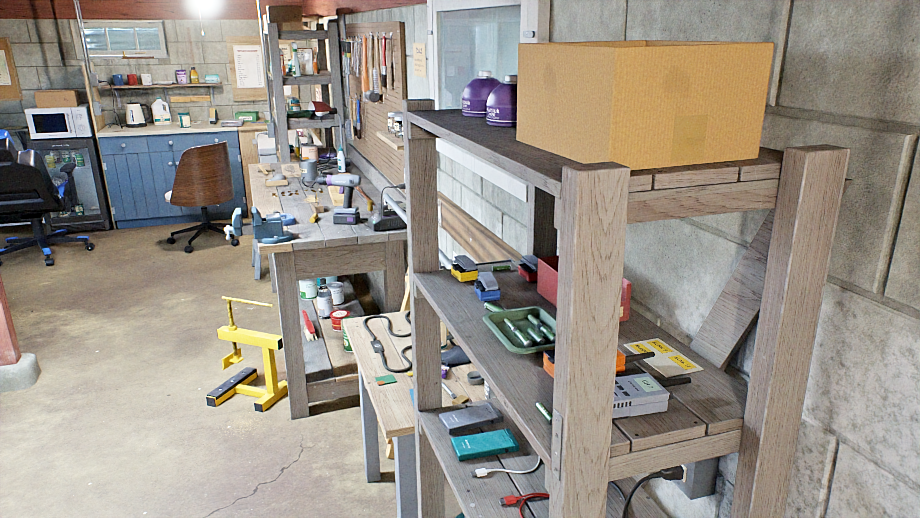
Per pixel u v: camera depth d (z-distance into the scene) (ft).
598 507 2.787
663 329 4.098
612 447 2.880
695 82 2.562
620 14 4.156
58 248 18.768
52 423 10.430
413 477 6.493
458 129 3.683
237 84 21.771
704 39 3.445
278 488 8.871
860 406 2.789
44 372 11.983
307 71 15.468
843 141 2.722
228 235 8.989
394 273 10.168
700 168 2.606
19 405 10.946
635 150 2.564
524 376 3.445
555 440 2.697
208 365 12.138
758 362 2.928
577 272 2.392
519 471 4.562
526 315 4.122
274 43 14.628
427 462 5.497
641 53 2.444
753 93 2.671
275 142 17.495
